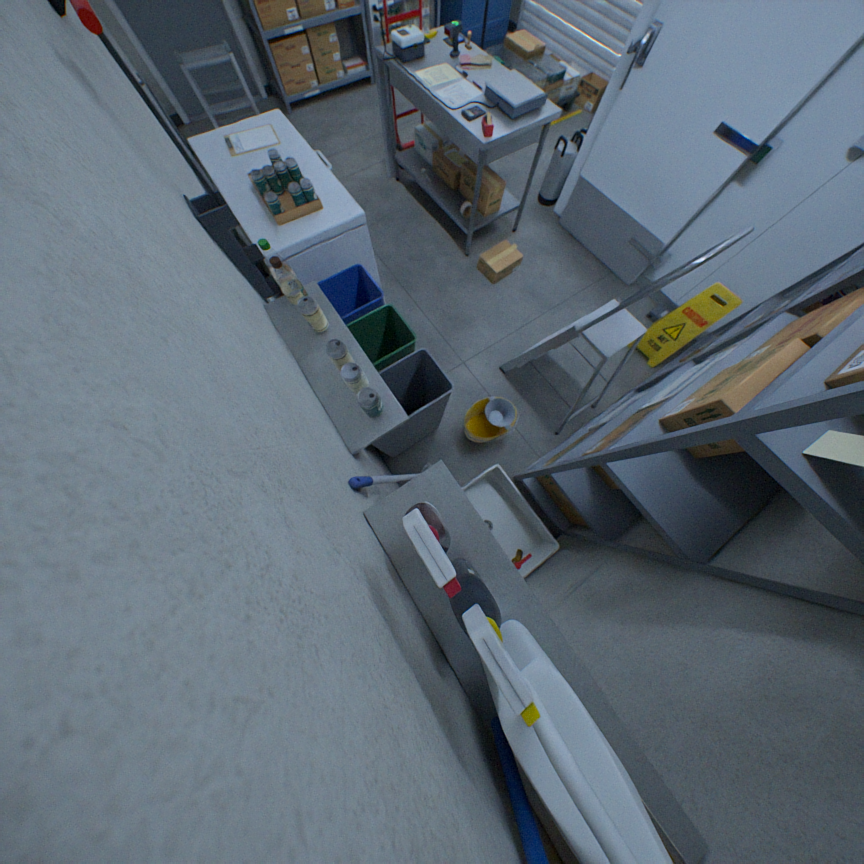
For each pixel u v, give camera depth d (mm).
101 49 1121
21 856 64
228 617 147
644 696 630
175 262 406
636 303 2371
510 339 2233
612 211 2202
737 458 936
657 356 2103
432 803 210
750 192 1620
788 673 515
